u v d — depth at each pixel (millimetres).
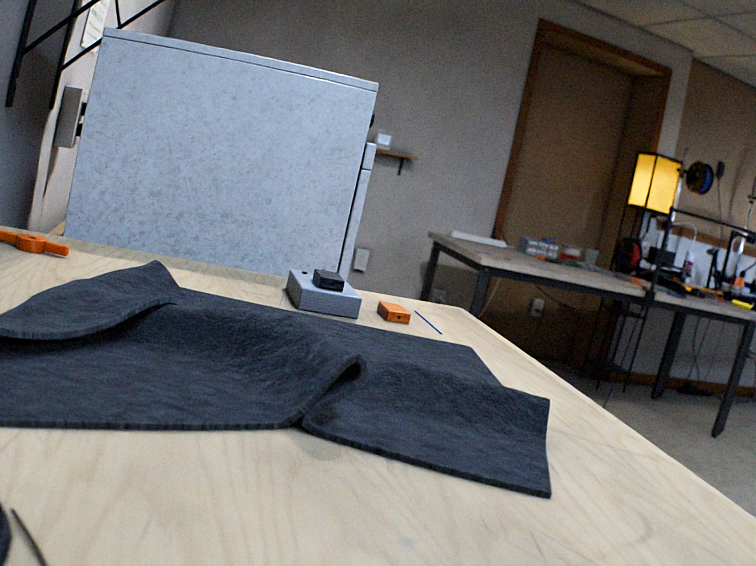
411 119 3982
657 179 4187
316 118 903
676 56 4310
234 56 861
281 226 920
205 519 275
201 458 329
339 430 397
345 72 3840
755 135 4770
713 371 4904
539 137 4563
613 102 4644
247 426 376
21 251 643
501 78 4057
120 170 856
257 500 303
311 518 298
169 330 463
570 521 345
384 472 364
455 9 3908
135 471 298
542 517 345
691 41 4125
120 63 828
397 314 725
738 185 4811
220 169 887
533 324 4827
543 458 419
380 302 755
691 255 4067
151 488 288
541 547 312
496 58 4025
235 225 906
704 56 4374
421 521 317
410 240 4125
